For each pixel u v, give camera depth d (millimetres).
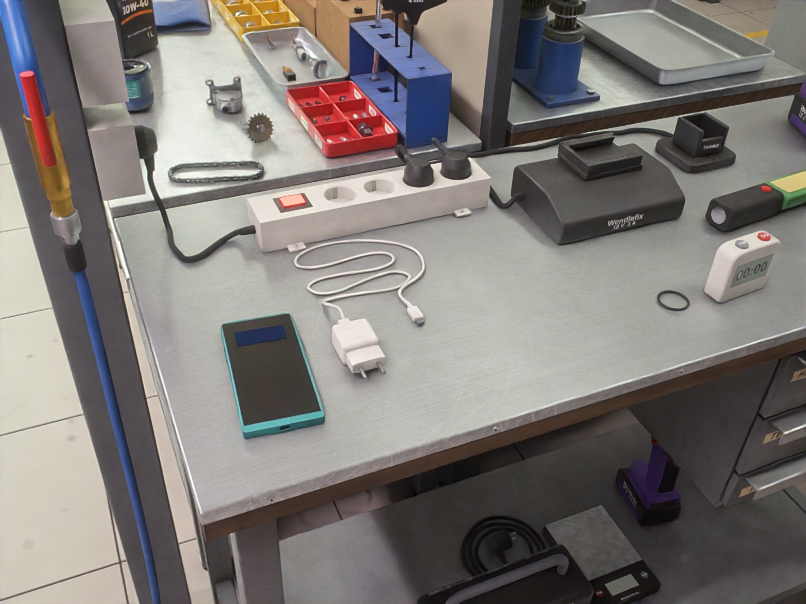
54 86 809
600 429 1989
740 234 1032
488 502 1594
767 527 1569
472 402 783
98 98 831
